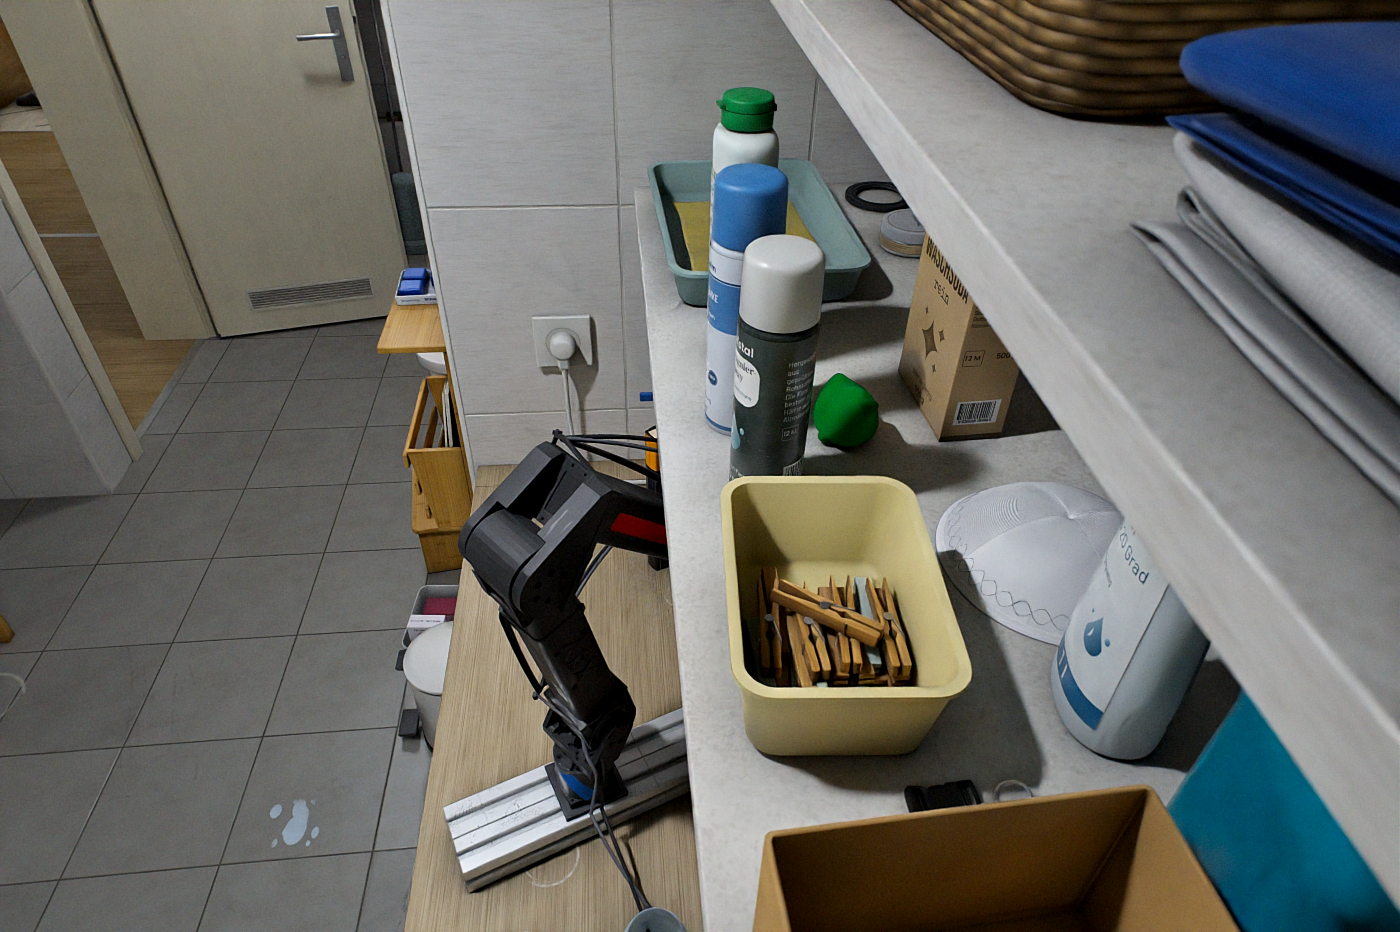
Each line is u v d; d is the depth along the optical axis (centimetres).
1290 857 32.2
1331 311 18.2
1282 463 18.2
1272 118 19.4
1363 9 32.7
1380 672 14.1
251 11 280.5
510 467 143.4
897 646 53.4
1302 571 15.8
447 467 147.2
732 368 70.5
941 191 30.0
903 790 49.7
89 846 186.3
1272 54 19.6
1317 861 30.7
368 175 320.7
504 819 92.4
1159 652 46.0
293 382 319.7
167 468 281.0
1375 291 17.6
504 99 108.9
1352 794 14.1
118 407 274.1
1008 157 31.5
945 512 67.5
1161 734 50.2
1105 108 34.1
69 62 278.2
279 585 243.5
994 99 36.7
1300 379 19.5
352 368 327.7
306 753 203.7
